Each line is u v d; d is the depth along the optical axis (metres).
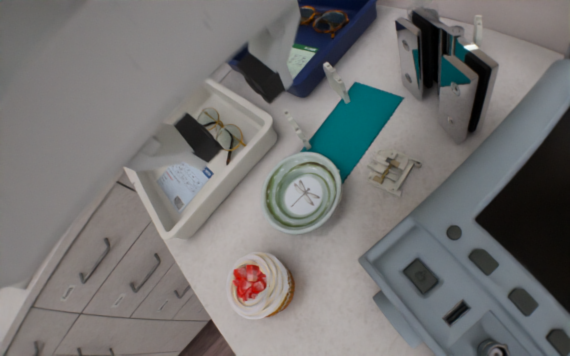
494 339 0.100
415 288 0.125
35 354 0.582
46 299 0.581
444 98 0.237
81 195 0.069
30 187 0.055
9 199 0.052
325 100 0.362
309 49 0.417
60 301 0.613
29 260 0.069
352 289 0.248
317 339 0.241
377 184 0.275
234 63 0.430
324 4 0.447
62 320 0.644
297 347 0.246
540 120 0.121
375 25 0.384
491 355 0.091
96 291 0.688
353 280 0.251
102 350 0.812
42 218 0.063
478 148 0.140
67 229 0.074
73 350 0.721
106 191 0.556
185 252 0.357
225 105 0.449
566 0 0.187
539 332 0.086
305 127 0.358
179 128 0.111
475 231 0.117
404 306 0.117
